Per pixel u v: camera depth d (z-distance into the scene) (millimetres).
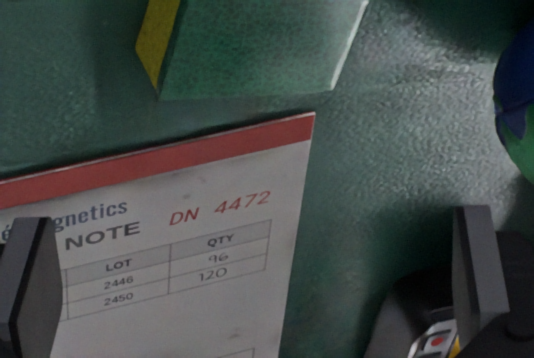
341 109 484
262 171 490
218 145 471
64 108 435
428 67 483
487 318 245
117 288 510
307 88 431
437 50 478
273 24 405
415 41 471
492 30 481
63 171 453
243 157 480
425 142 515
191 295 530
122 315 523
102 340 530
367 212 535
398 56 473
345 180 515
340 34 418
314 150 495
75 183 459
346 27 417
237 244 516
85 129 445
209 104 457
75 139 447
